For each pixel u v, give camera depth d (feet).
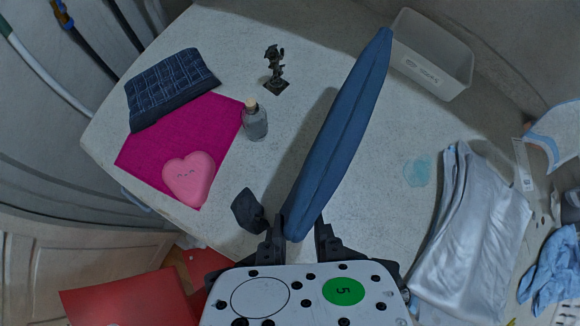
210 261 3.634
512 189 1.212
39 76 0.900
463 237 1.090
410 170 1.278
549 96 1.234
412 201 1.225
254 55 1.419
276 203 1.164
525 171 1.380
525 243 1.201
